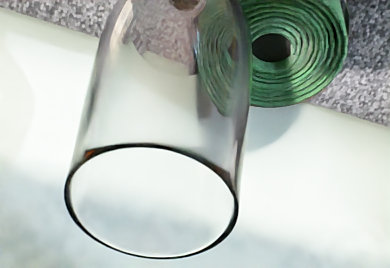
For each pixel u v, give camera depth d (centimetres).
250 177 35.2
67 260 27.4
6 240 27.1
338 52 32.8
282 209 34.1
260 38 33.5
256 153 36.8
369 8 36.2
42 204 29.1
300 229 33.5
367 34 37.5
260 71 34.1
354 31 37.4
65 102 34.6
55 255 27.4
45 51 37.3
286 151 37.9
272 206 34.0
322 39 32.3
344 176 38.0
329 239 33.6
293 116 40.8
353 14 36.6
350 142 40.8
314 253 32.5
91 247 28.3
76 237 28.4
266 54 34.2
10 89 34.0
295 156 37.8
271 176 35.8
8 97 33.5
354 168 38.9
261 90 35.1
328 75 34.0
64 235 28.3
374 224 35.7
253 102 35.6
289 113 40.9
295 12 31.3
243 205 33.4
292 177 36.3
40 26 38.9
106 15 38.0
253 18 31.9
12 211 28.3
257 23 32.2
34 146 31.5
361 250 33.8
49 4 37.7
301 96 35.3
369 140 41.6
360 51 38.4
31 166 30.5
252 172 35.5
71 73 36.6
